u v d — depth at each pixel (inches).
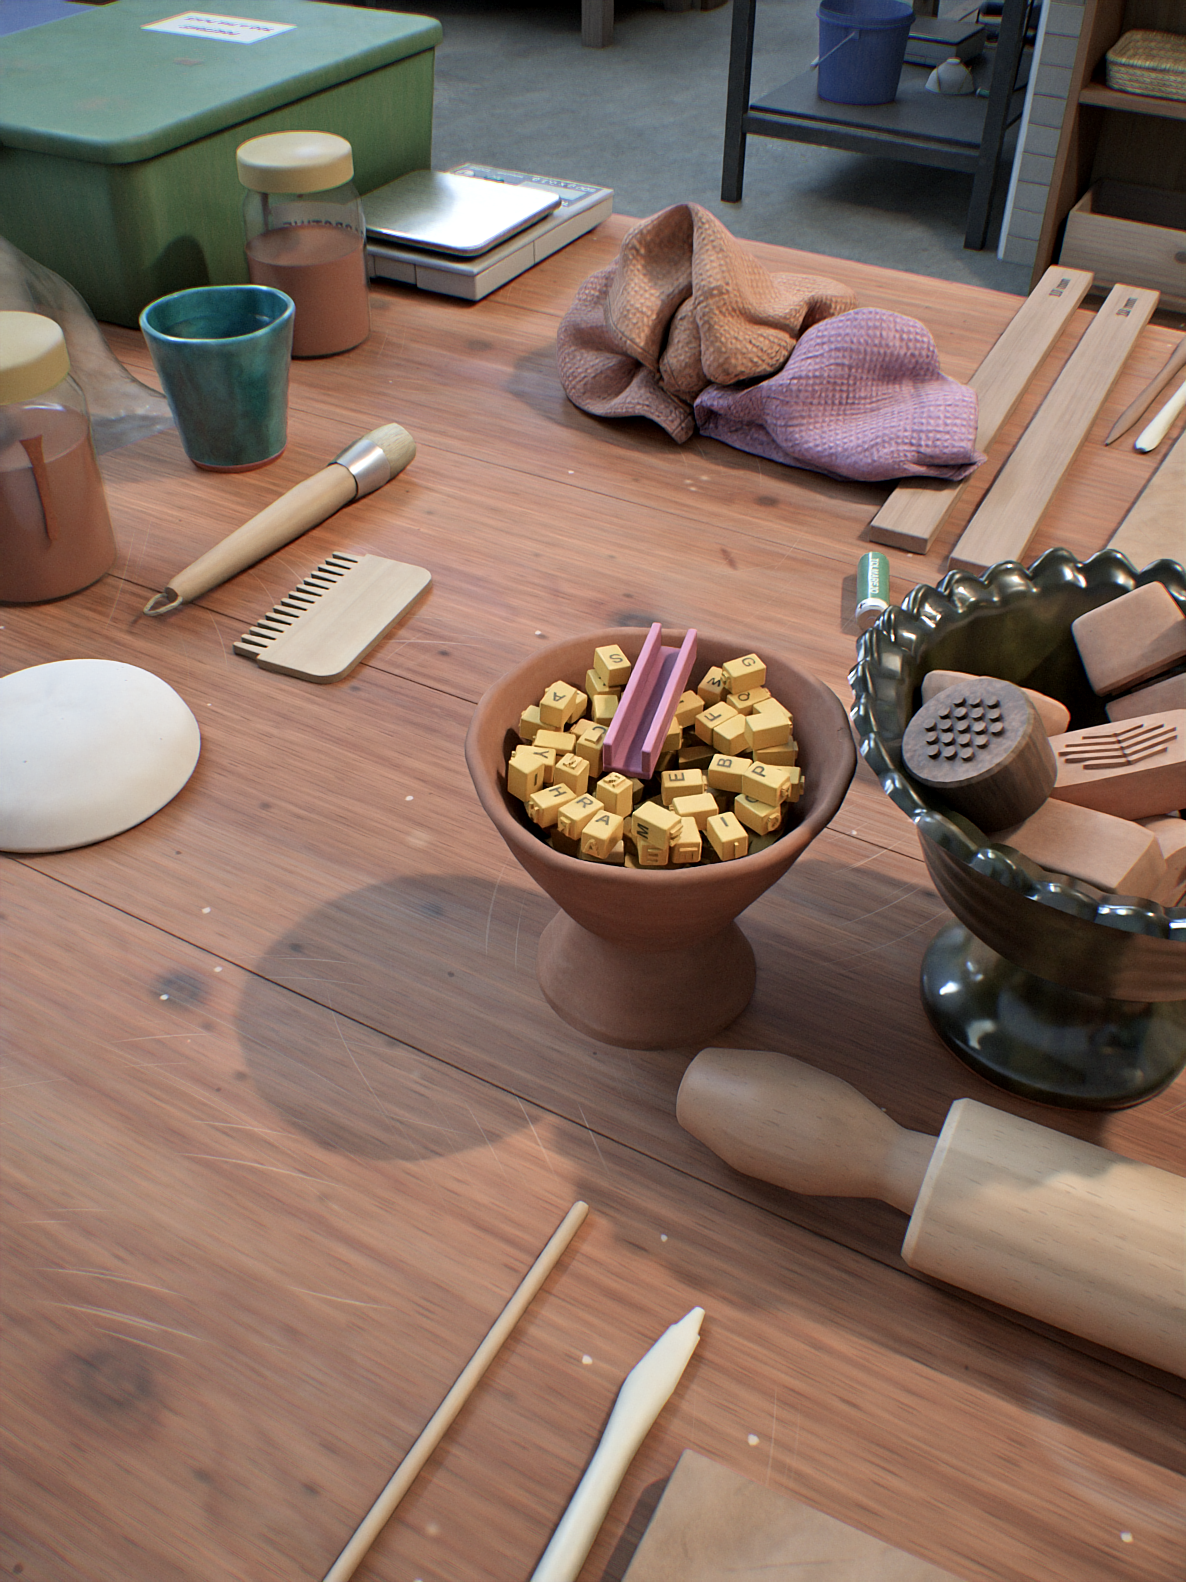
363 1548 13.62
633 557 27.57
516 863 21.12
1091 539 28.29
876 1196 15.89
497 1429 14.69
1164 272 104.81
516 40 176.99
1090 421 31.40
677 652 18.35
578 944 18.65
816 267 39.12
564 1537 13.63
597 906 16.16
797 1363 15.27
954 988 18.72
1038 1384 15.09
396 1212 16.65
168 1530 13.86
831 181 136.28
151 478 29.81
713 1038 18.66
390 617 25.60
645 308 30.13
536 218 37.75
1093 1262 14.38
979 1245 14.79
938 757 15.18
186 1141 17.36
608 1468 14.15
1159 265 104.70
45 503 24.85
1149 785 15.63
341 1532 13.88
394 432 29.33
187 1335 15.44
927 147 119.84
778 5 193.69
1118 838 14.74
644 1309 15.74
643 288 30.33
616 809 16.40
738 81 124.18
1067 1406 14.90
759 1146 15.89
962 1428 14.72
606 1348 15.39
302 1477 14.28
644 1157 17.26
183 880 20.78
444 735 23.38
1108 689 17.20
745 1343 15.44
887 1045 18.59
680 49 174.28
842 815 21.99
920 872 21.05
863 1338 15.49
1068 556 18.38
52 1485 14.16
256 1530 13.88
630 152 142.36
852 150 123.07
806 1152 15.71
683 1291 15.91
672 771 16.86
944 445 28.44
